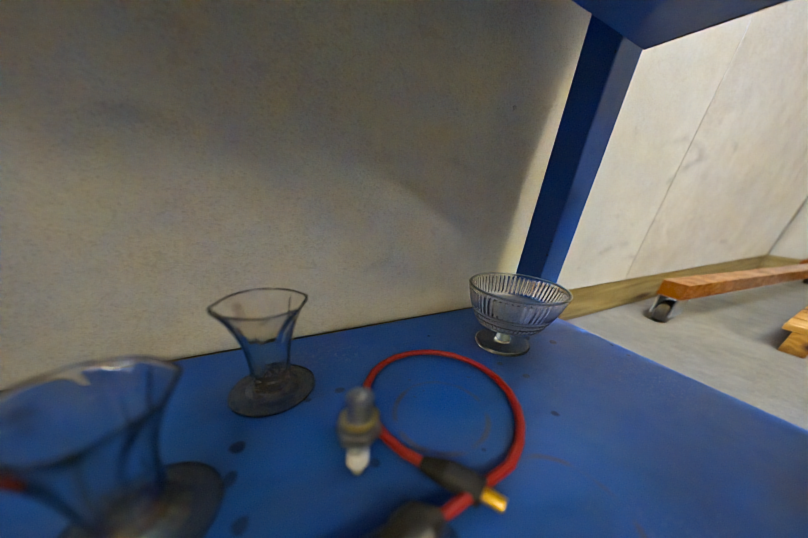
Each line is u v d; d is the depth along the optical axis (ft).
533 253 1.405
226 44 0.772
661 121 1.909
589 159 1.177
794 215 5.238
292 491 0.500
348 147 1.034
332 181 1.058
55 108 0.681
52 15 0.624
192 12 0.719
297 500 0.487
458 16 1.022
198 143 0.832
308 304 1.230
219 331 1.096
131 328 0.952
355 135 1.028
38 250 0.769
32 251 0.764
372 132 1.051
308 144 0.968
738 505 0.533
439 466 0.527
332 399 0.724
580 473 0.574
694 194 2.681
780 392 1.726
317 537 0.437
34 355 0.860
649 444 0.657
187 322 1.027
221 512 0.461
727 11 0.721
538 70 1.278
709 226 3.267
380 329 1.109
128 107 0.736
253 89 0.839
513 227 1.653
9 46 0.615
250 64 0.812
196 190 0.876
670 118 1.945
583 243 2.102
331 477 0.529
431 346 1.012
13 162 0.685
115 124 0.738
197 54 0.754
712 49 1.836
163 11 0.696
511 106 1.292
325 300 1.262
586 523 0.484
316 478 0.526
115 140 0.750
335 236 1.156
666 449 0.647
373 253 1.276
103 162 0.757
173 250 0.914
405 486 0.523
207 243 0.951
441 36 1.023
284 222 1.039
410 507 0.433
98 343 0.925
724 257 4.157
